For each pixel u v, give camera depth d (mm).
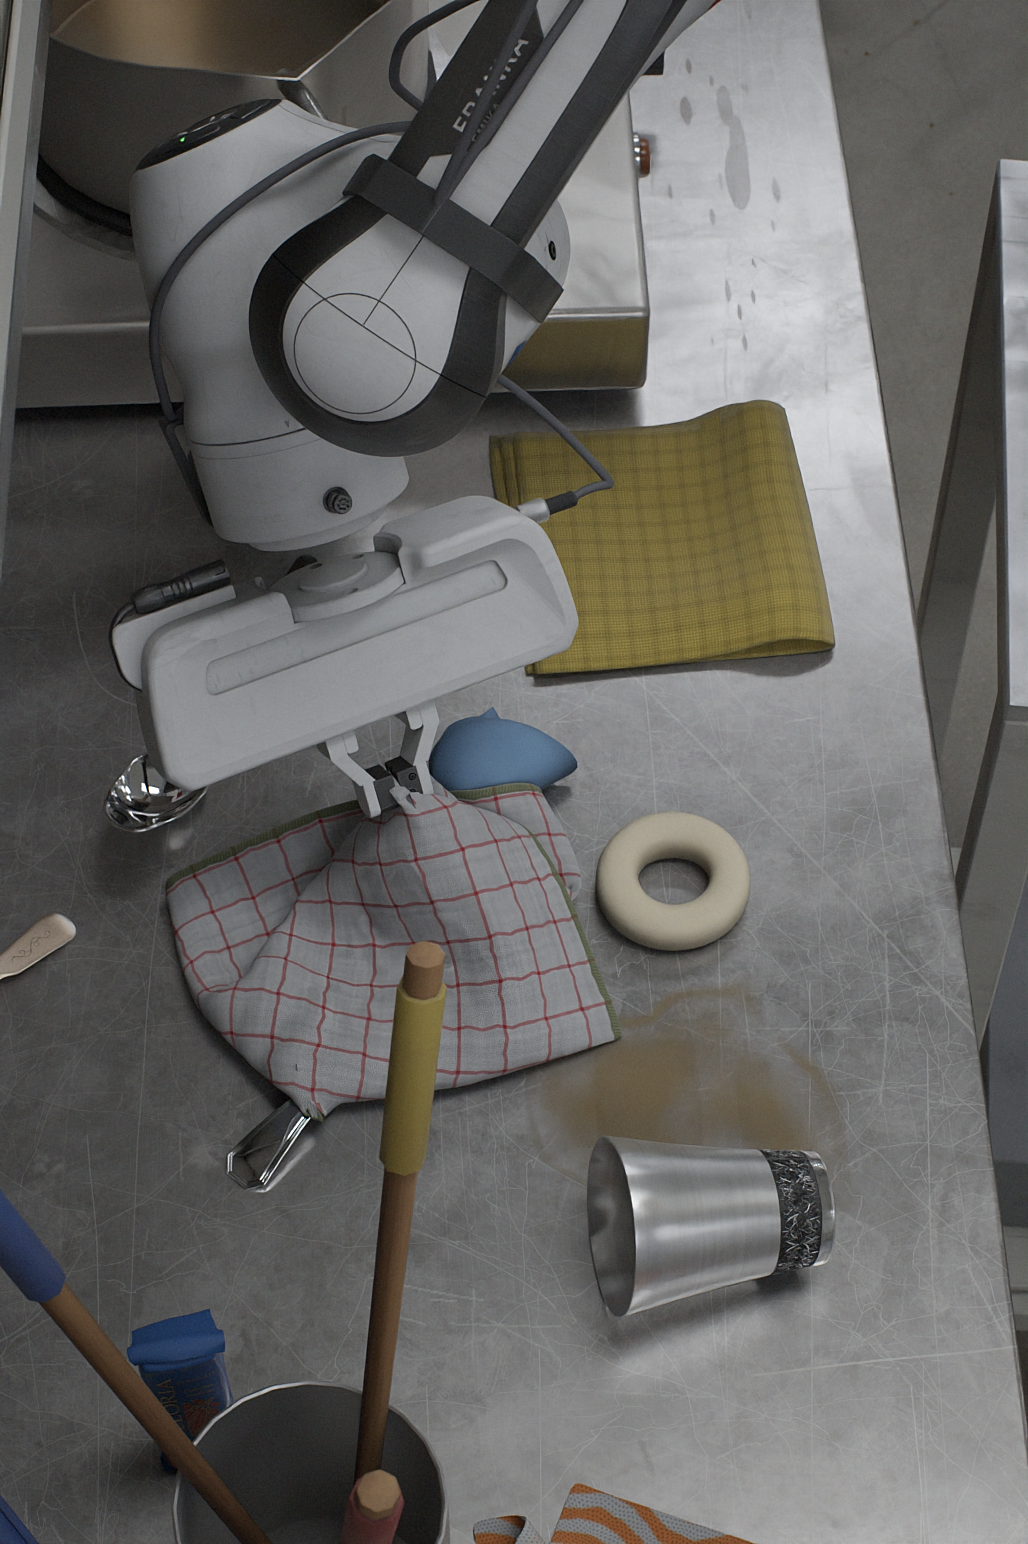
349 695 1322
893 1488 1266
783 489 1559
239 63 1640
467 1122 1367
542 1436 1280
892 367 2840
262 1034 1367
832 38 3109
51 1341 1304
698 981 1410
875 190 2978
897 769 1479
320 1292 1319
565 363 1582
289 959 1389
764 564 1528
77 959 1416
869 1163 1355
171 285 1231
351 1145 1361
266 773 1477
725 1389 1292
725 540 1548
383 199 1112
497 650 1342
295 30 1655
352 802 1442
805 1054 1388
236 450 1258
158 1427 1074
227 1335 1307
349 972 1395
